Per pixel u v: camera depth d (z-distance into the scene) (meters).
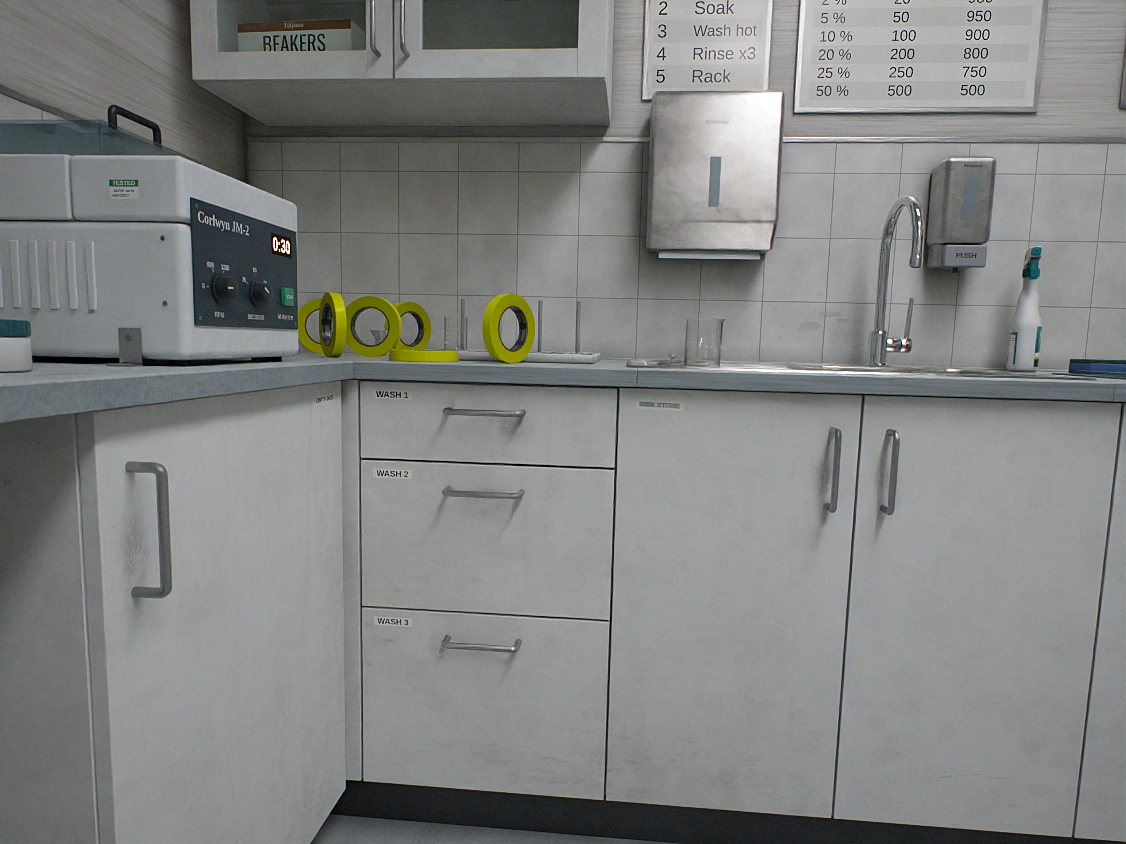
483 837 1.382
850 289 1.732
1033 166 1.665
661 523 1.240
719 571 1.240
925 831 1.332
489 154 1.772
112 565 0.699
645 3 1.702
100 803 0.715
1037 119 1.661
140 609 0.742
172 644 0.797
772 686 1.255
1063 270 1.685
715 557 1.238
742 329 1.765
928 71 1.663
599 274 1.781
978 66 1.653
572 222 1.772
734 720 1.268
